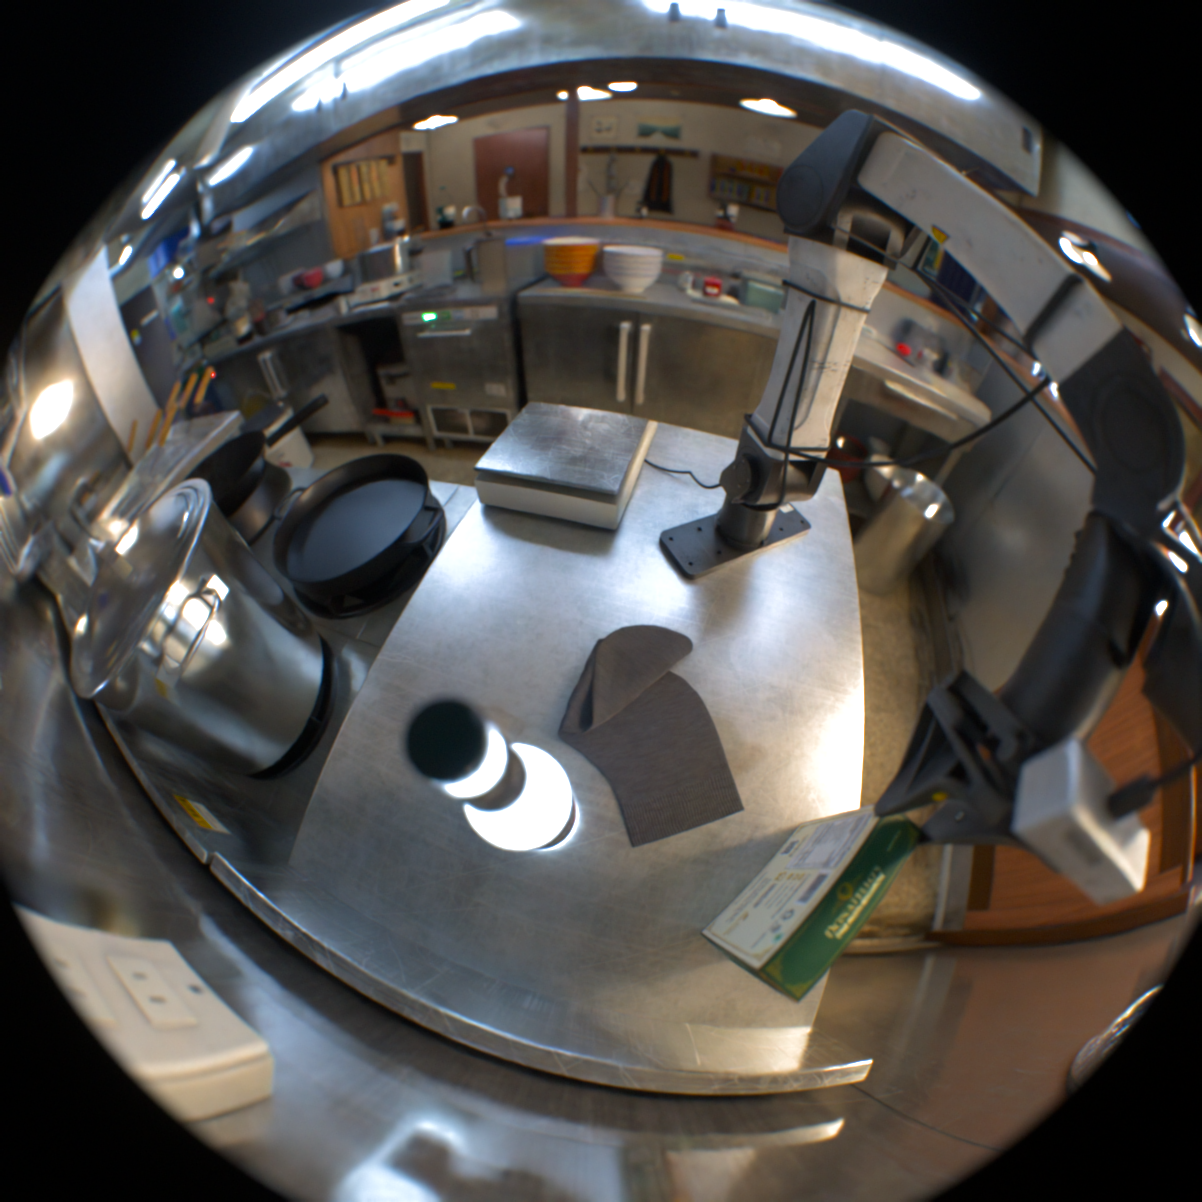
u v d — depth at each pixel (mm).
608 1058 144
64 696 152
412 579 591
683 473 526
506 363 1327
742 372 1168
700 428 1407
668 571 447
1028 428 787
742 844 301
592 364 1292
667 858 296
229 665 292
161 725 231
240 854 216
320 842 277
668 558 457
